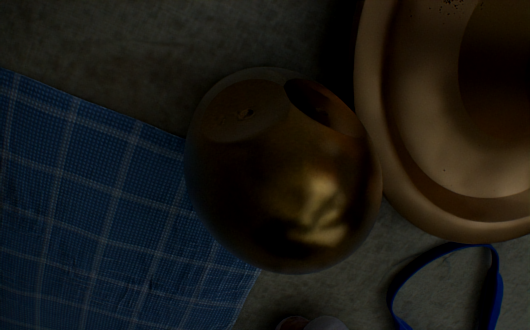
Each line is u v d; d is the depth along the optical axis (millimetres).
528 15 149
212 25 164
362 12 138
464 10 158
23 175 178
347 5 169
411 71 169
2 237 191
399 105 175
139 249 208
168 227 205
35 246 197
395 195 176
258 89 127
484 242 201
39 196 185
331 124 116
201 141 115
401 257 242
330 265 103
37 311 217
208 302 232
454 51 166
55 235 196
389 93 168
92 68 164
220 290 229
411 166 183
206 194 106
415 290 259
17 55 155
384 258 240
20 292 208
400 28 159
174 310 231
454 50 166
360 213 100
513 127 179
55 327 226
